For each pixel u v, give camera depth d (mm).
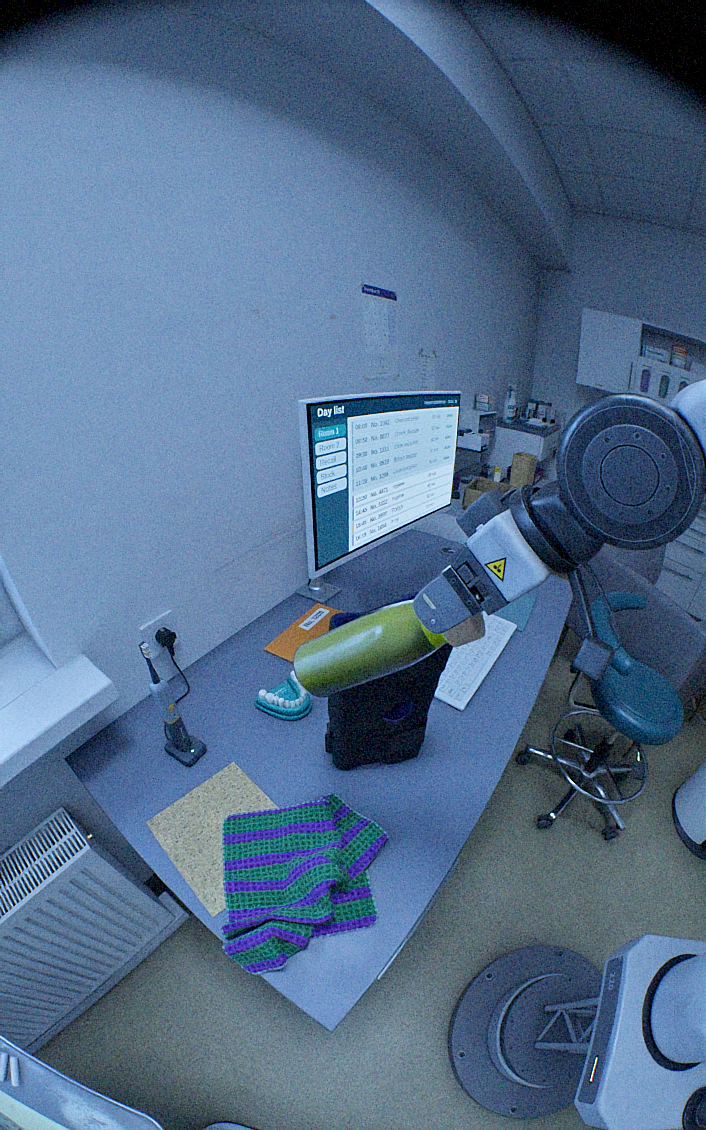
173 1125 634
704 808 1005
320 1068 782
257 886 539
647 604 1190
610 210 990
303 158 437
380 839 576
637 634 1264
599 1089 273
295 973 454
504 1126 556
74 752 763
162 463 667
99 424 539
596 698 1043
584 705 1120
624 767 1286
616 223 1071
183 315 533
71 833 709
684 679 1070
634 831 1178
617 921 949
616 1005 369
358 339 879
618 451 149
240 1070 782
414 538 1402
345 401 569
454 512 1350
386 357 998
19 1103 216
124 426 574
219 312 578
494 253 1185
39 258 309
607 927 945
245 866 575
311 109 337
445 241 909
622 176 592
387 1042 824
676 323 1308
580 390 2154
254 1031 875
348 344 863
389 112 417
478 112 337
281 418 830
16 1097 221
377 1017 886
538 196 790
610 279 1425
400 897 525
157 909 947
